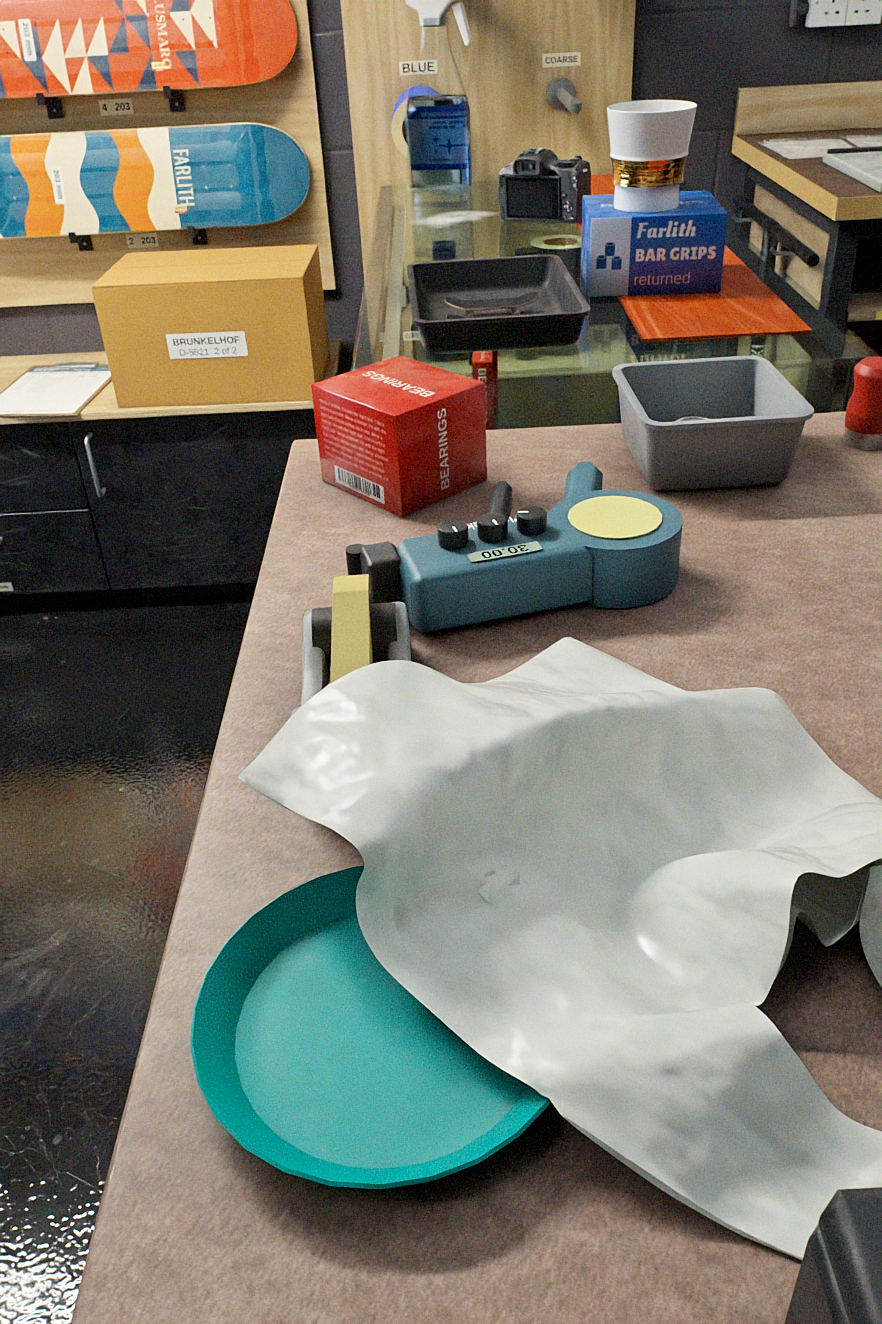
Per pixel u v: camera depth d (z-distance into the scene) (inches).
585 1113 14.30
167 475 91.15
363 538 30.29
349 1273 13.50
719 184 93.46
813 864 16.75
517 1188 14.32
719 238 43.28
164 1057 16.28
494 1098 15.26
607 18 85.59
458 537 25.56
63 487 91.59
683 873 17.66
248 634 26.30
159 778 78.51
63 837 73.69
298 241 94.73
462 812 17.37
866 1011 16.38
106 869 70.89
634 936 17.61
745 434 30.55
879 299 76.22
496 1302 13.13
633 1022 15.16
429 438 30.73
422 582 24.89
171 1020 16.84
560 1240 13.72
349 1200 14.29
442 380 31.67
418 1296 13.23
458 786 17.33
